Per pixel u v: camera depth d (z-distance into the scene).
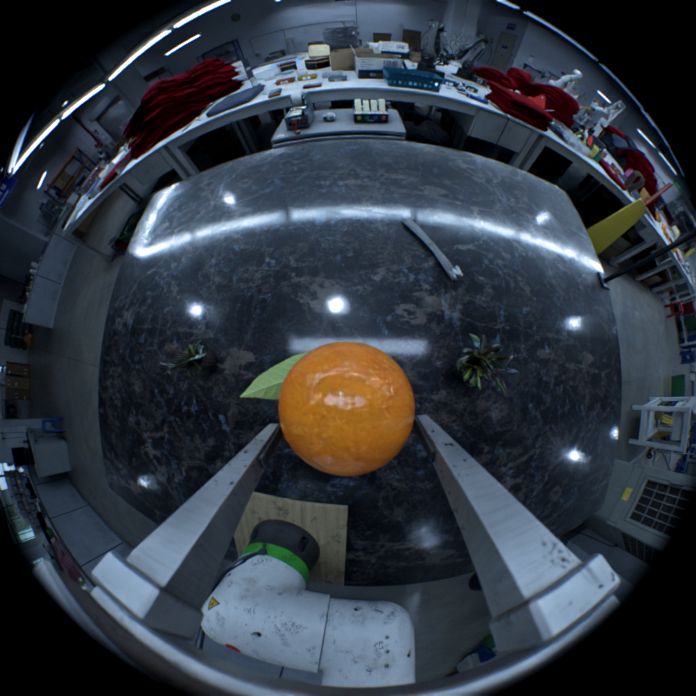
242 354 0.380
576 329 0.323
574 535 0.630
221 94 0.669
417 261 0.381
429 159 0.435
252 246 0.420
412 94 0.505
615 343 0.295
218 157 1.679
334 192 0.428
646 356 0.836
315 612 0.120
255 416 0.359
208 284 0.415
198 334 0.397
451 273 0.357
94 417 1.327
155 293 0.434
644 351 0.856
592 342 0.310
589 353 0.308
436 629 0.666
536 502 0.268
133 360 0.409
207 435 0.360
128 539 1.033
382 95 0.539
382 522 0.306
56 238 1.510
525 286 0.354
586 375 0.301
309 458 0.086
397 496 0.314
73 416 1.385
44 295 1.538
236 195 0.462
